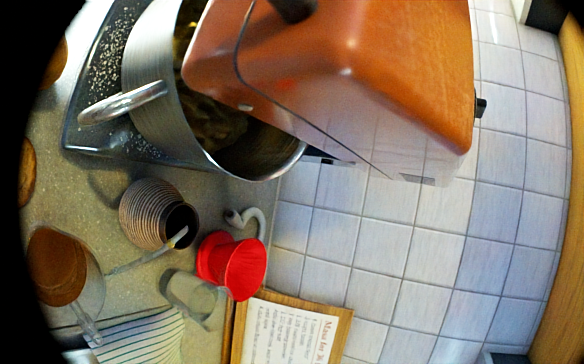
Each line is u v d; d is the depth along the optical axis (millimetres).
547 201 432
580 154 365
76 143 189
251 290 475
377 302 561
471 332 476
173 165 330
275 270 657
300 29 73
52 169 190
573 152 399
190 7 199
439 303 511
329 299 602
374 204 576
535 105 445
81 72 173
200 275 432
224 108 296
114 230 289
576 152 384
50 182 189
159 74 138
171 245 257
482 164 494
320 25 70
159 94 137
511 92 468
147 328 328
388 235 562
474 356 466
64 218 212
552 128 428
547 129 434
